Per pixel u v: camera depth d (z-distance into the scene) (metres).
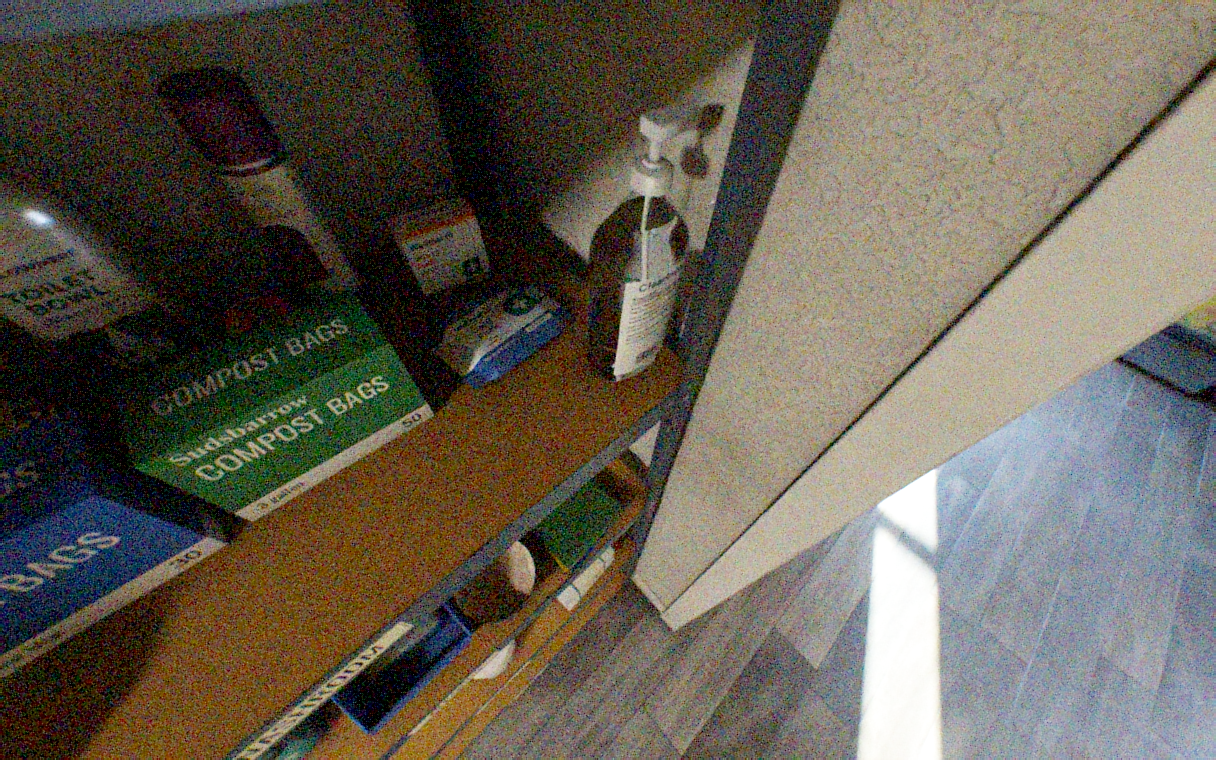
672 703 1.401
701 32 0.312
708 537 0.843
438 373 0.467
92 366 0.382
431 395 0.450
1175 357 2.251
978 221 0.254
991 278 0.265
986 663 1.523
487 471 0.404
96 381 0.435
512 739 1.325
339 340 0.341
